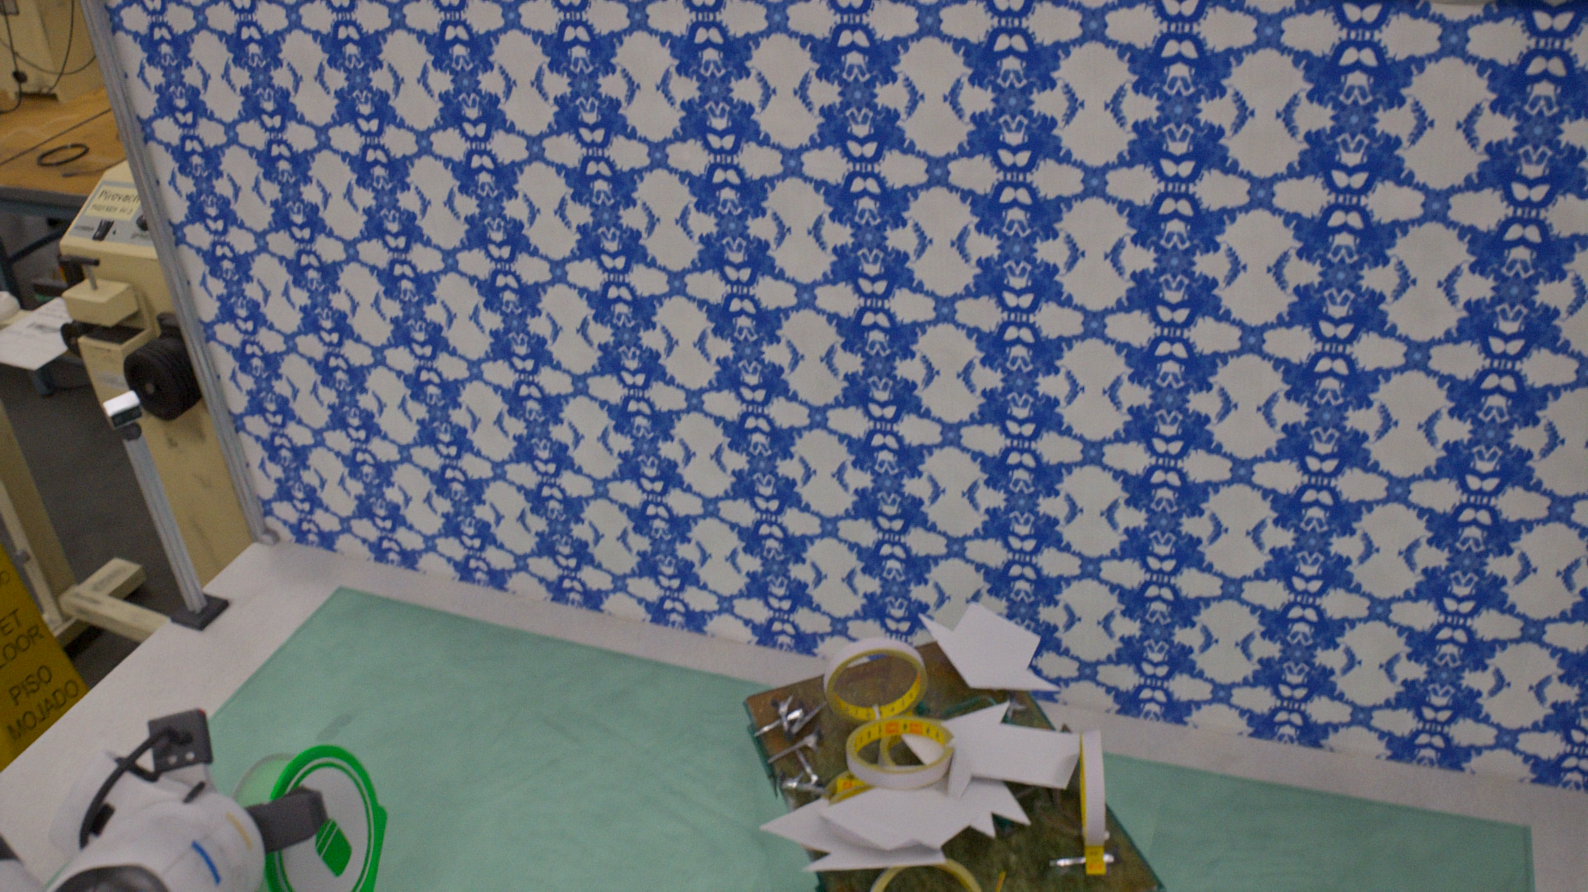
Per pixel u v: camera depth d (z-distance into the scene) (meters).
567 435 1.635
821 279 1.392
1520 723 1.307
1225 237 1.204
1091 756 0.921
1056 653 1.498
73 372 4.184
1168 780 1.406
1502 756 1.333
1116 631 1.452
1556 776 1.318
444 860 1.408
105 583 3.045
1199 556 1.367
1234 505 1.324
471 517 1.775
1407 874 1.257
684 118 1.368
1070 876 0.925
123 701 1.675
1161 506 1.358
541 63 1.404
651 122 1.385
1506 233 1.101
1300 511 1.298
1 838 0.720
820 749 1.062
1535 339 1.131
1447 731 1.345
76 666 2.889
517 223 1.515
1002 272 1.308
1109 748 1.459
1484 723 1.324
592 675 1.652
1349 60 1.091
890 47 1.247
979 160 1.264
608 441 1.613
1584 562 1.203
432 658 1.706
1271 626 1.372
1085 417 1.346
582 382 1.586
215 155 1.657
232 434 1.891
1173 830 1.346
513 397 1.641
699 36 1.319
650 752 1.527
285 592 1.856
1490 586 1.253
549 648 1.704
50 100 4.301
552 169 1.461
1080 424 1.351
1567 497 1.182
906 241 1.334
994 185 1.270
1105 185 1.227
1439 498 1.234
